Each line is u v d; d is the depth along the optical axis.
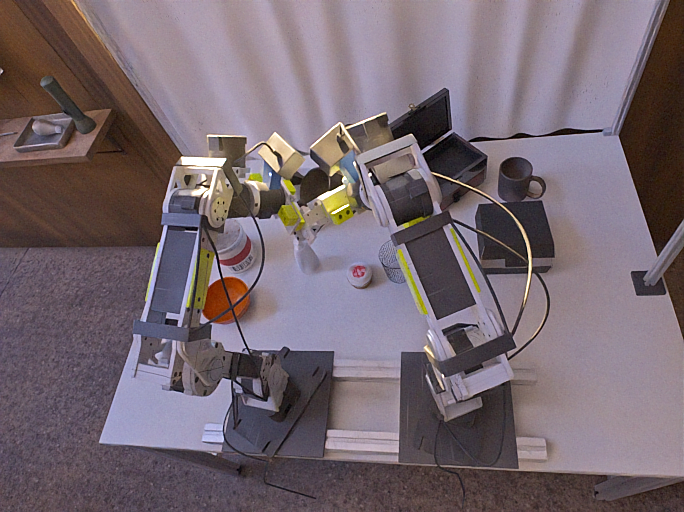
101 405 1.965
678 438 0.868
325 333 1.132
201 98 1.344
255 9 1.098
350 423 1.004
